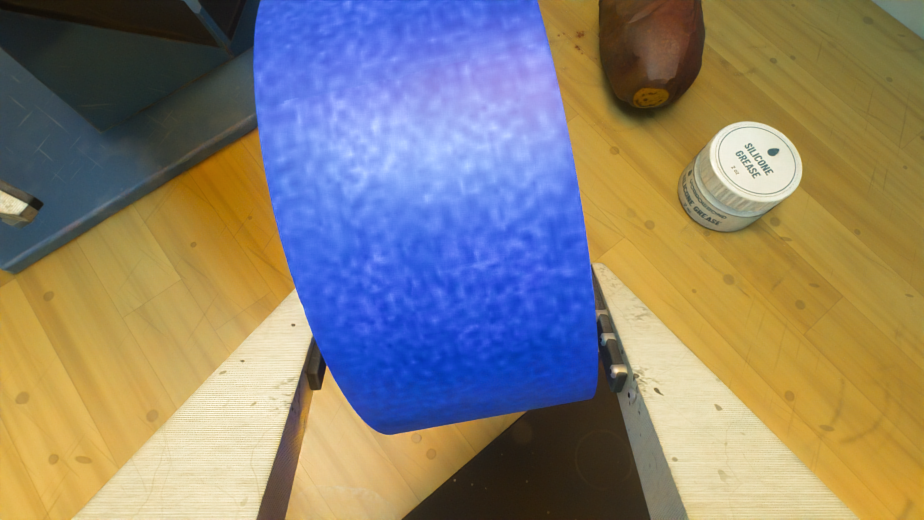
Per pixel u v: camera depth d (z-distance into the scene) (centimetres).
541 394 10.3
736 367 30.2
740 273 32.2
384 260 8.2
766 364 30.3
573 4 39.2
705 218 32.1
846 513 7.1
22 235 31.0
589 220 33.2
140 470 7.2
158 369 29.7
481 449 28.5
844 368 30.3
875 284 32.1
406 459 28.3
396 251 8.1
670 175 34.4
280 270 31.8
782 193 28.9
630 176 34.3
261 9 9.2
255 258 32.0
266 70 8.4
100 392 29.2
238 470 7.3
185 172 33.9
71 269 31.6
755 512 7.0
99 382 29.4
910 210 33.8
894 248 32.9
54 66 28.3
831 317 31.3
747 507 7.1
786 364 30.3
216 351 30.1
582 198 33.7
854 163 34.9
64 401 29.0
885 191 34.3
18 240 30.9
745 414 8.4
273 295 31.2
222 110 34.1
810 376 30.1
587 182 34.1
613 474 27.8
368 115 8.0
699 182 31.1
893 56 38.0
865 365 30.4
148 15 30.7
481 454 28.0
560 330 8.8
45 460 28.0
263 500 7.0
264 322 9.7
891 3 39.2
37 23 26.1
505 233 8.0
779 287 31.9
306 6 8.9
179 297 31.1
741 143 29.9
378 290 8.3
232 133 33.9
